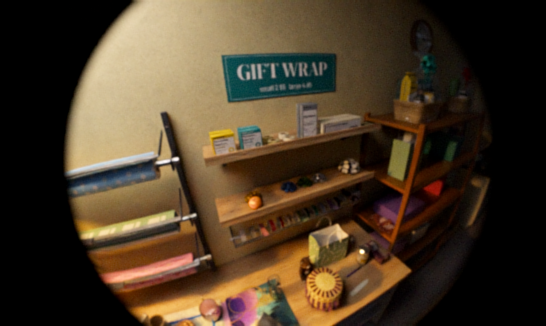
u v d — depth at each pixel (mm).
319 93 1014
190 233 993
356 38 985
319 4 839
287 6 789
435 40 1260
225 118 861
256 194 936
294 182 1079
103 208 761
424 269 1836
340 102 1091
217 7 686
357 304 870
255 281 1037
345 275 1031
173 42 672
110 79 622
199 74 753
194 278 1059
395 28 1067
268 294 960
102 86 617
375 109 1227
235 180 993
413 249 1524
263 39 804
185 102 769
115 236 634
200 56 730
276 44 834
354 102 1134
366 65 1075
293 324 809
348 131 899
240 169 982
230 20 724
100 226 777
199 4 657
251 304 911
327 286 834
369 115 1182
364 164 1328
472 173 2086
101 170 552
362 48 1023
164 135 779
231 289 995
